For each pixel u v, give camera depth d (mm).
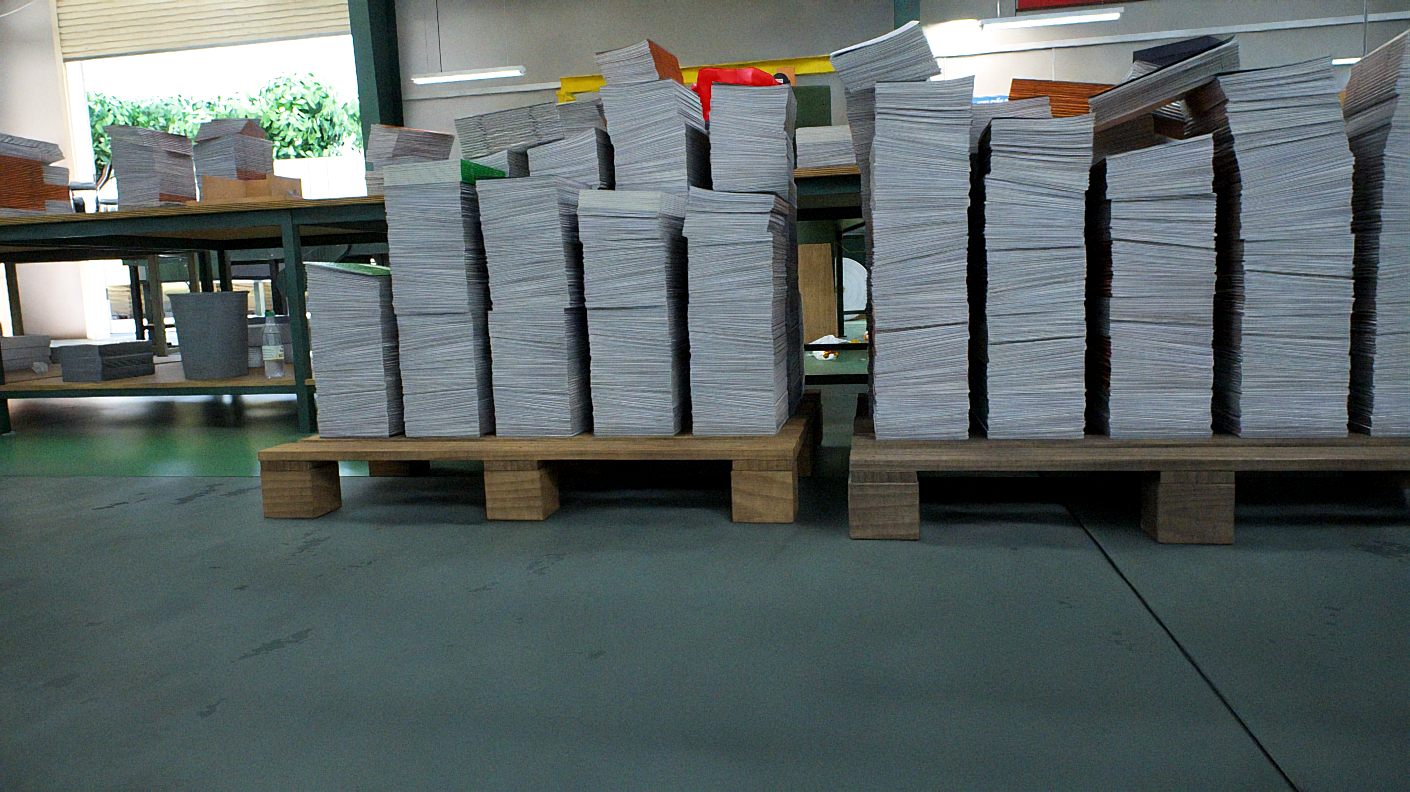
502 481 1793
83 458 2727
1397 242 1542
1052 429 1677
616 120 2088
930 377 1705
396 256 1934
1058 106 2120
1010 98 2163
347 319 1977
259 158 3564
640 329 1858
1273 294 1584
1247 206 1574
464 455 1803
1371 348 1585
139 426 3383
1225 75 1584
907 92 1660
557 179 1864
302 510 1882
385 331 1978
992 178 1643
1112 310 1635
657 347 1855
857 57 1698
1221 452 1502
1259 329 1595
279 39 11095
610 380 1881
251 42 11166
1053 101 2126
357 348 1981
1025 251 1650
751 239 1798
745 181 2039
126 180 3478
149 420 3543
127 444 2964
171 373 3521
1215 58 1566
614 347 1873
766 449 1691
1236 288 1633
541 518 1788
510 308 1901
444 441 1951
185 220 3061
